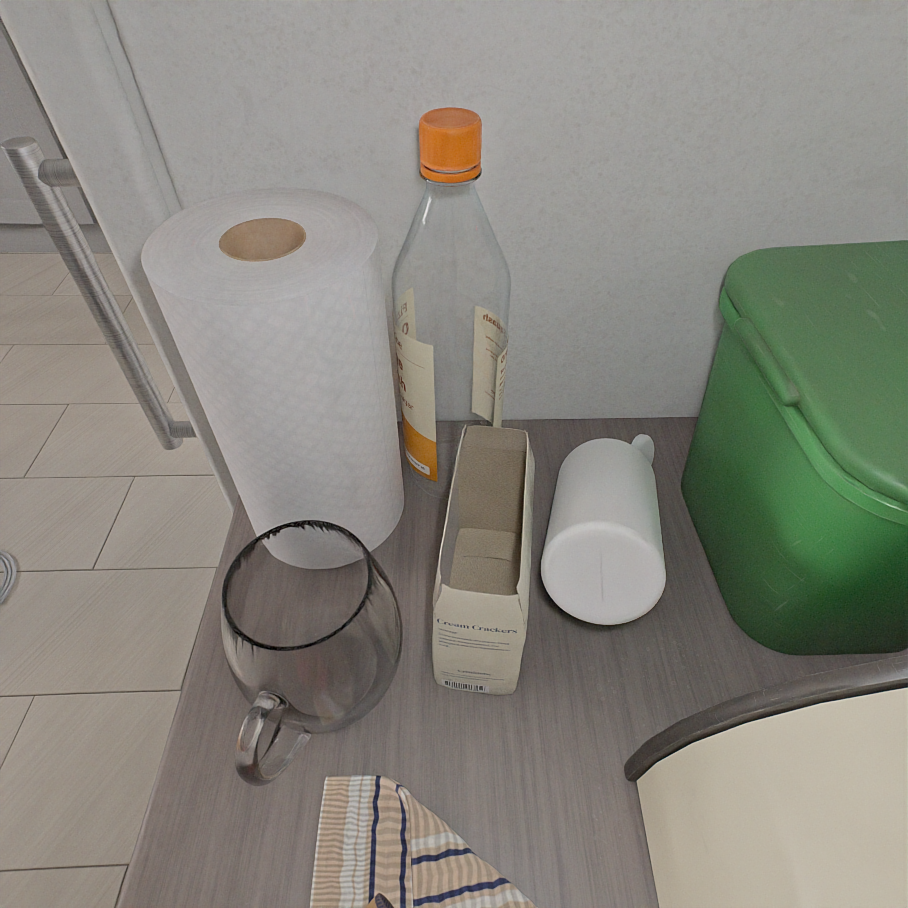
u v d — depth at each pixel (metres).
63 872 1.111
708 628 0.424
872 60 0.363
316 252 0.323
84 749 1.246
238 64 0.360
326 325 0.314
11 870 1.118
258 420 0.348
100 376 2.025
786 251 0.390
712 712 0.294
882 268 0.374
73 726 1.276
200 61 0.359
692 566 0.457
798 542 0.336
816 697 0.262
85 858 1.124
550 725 0.382
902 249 0.388
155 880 0.333
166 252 0.324
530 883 0.329
